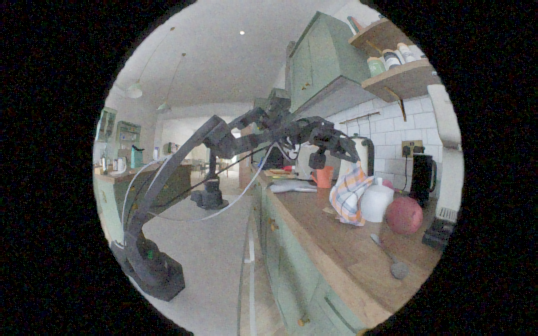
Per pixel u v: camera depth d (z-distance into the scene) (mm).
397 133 540
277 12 876
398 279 67
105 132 802
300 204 389
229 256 350
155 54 952
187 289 171
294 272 381
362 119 813
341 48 521
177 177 1591
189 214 597
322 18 500
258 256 1331
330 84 650
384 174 650
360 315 56
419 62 124
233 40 1453
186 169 1927
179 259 269
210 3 379
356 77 549
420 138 386
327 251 168
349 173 291
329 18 491
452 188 75
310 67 831
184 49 1294
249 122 546
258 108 512
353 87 622
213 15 716
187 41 1111
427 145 345
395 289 54
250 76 2769
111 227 307
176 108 4017
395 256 104
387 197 223
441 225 67
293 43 1545
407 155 485
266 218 943
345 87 646
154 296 71
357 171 277
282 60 2143
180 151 209
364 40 399
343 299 98
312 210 340
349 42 479
